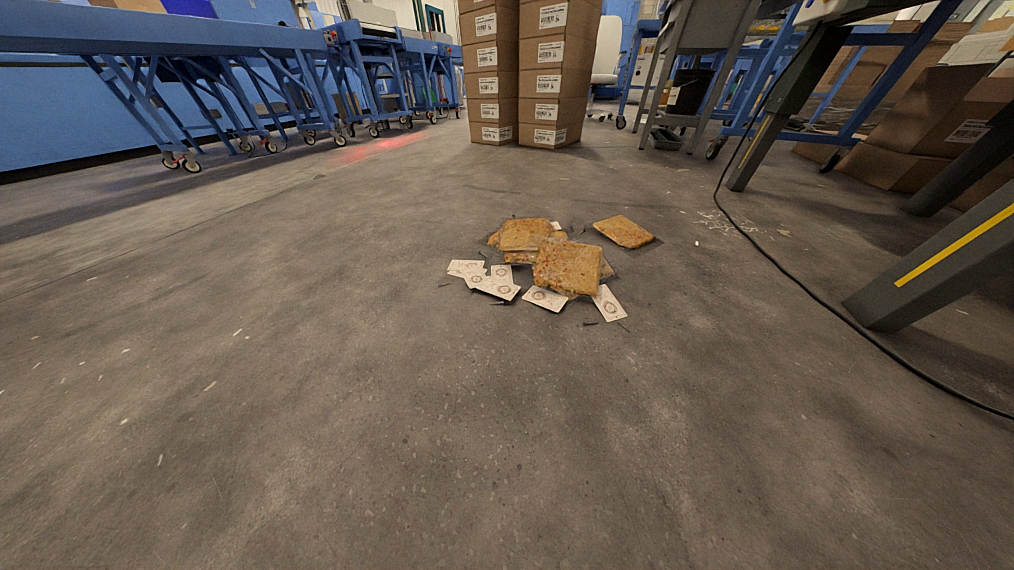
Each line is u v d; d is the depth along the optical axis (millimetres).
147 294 562
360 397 358
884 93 921
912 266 363
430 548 232
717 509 243
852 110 2097
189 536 234
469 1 1249
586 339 428
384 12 3190
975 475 242
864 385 334
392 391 365
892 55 1856
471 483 275
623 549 226
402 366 398
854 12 487
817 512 233
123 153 2423
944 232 332
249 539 234
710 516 239
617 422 321
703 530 232
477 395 359
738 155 1482
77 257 731
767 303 475
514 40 1372
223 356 415
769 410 317
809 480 255
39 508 247
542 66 1301
